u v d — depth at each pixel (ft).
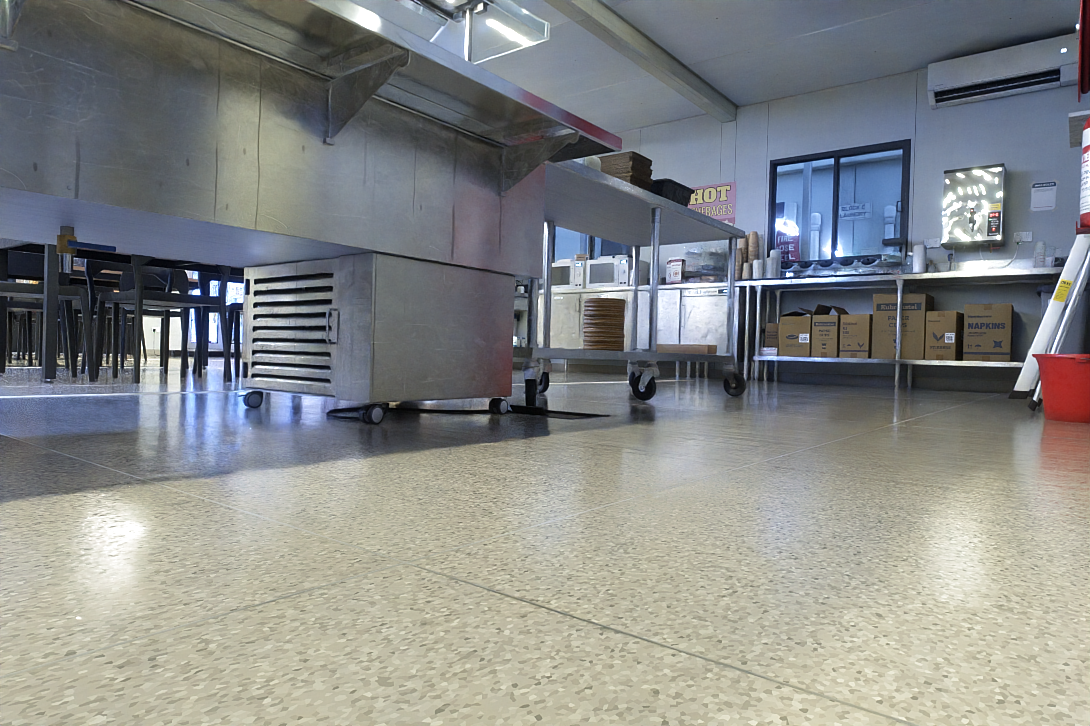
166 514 2.562
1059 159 17.039
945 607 1.815
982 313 16.755
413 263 6.088
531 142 6.598
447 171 6.264
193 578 1.870
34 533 2.259
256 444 4.460
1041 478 4.009
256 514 2.602
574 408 8.292
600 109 22.827
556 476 3.606
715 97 20.953
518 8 16.316
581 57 18.893
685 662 1.441
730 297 12.158
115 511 2.585
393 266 5.913
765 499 3.165
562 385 14.536
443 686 1.307
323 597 1.755
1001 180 17.133
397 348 5.972
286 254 6.065
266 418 6.095
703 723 1.201
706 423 6.846
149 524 2.414
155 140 4.300
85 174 4.005
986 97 17.816
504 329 7.069
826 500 3.183
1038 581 2.061
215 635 1.507
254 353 7.121
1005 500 3.309
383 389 5.865
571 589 1.870
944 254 18.555
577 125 6.218
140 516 2.521
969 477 3.969
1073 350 15.620
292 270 6.536
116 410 6.418
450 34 17.754
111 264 13.648
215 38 4.576
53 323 10.190
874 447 5.271
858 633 1.623
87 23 3.992
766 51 18.199
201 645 1.454
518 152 6.698
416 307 6.129
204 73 4.526
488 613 1.680
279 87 4.946
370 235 5.610
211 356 38.476
